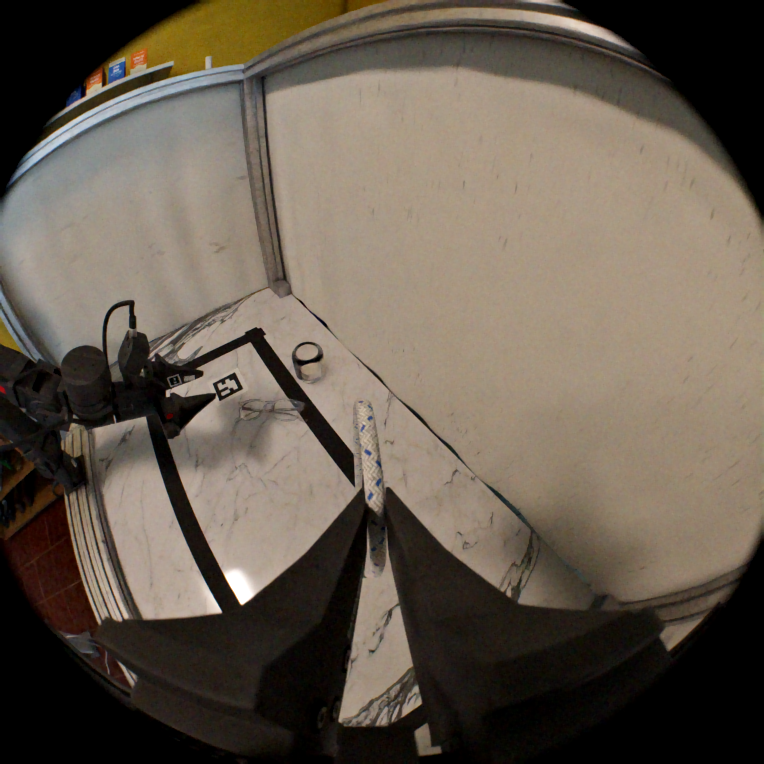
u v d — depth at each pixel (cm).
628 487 24.1
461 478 47.7
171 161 41.4
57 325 41.5
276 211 63.4
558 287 23.0
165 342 64.6
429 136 24.1
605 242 17.4
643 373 19.2
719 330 11.8
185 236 55.4
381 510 8.4
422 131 24.3
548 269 23.0
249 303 75.9
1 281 21.7
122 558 31.7
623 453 23.8
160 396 33.0
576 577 35.3
